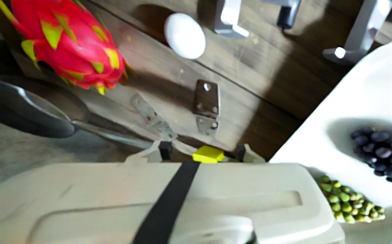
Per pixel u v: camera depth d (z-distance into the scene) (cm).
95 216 6.7
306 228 8.6
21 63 27.5
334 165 22.7
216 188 9.4
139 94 24.4
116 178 8.3
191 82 20.8
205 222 6.3
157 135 30.0
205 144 27.9
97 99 28.1
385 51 11.1
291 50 15.6
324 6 13.0
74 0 18.2
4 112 25.4
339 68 15.4
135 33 18.7
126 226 6.7
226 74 18.9
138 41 19.2
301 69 16.4
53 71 26.6
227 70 18.5
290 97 18.5
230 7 13.4
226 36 15.1
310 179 12.6
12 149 27.6
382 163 16.8
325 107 14.7
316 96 17.7
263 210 9.1
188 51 15.4
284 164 13.6
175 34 14.0
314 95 17.7
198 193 8.8
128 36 19.1
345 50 13.6
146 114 26.8
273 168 12.7
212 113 22.9
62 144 32.2
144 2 16.4
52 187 7.1
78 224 6.3
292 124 20.7
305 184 11.9
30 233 5.6
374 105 16.3
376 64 13.0
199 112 22.6
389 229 26.7
